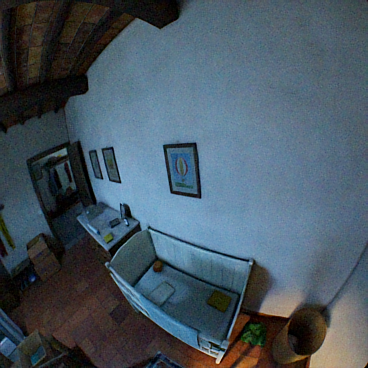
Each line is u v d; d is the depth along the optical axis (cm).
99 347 99.1
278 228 83.7
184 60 79.9
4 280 80.4
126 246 139.4
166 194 132.5
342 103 36.8
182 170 112.0
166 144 112.3
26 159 174.1
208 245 126.0
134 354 100.4
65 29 53.9
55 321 108.6
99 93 141.0
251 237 98.4
